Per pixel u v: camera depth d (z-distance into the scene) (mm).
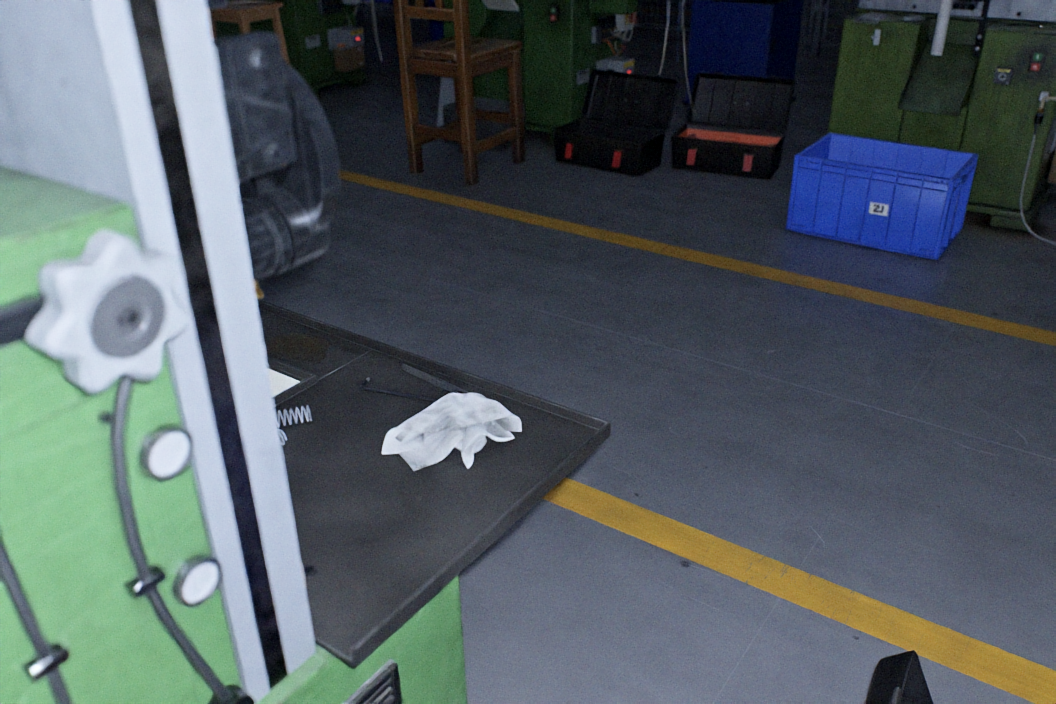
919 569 2003
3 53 559
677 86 4525
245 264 616
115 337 489
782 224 3864
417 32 8199
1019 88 3572
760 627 1859
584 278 3400
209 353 611
